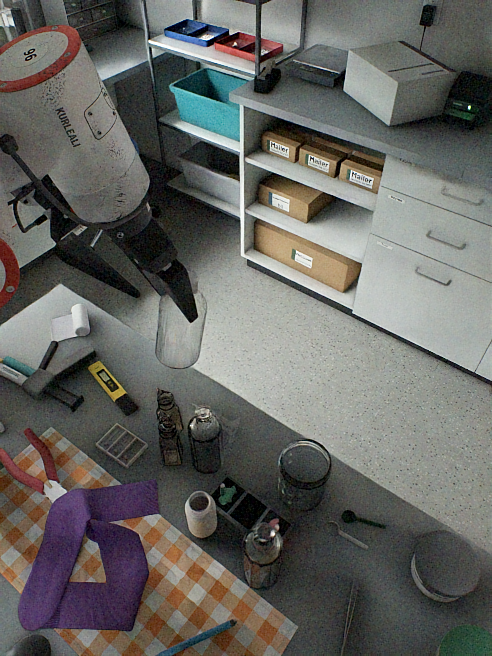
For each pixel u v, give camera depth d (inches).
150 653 28.56
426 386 82.25
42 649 27.88
